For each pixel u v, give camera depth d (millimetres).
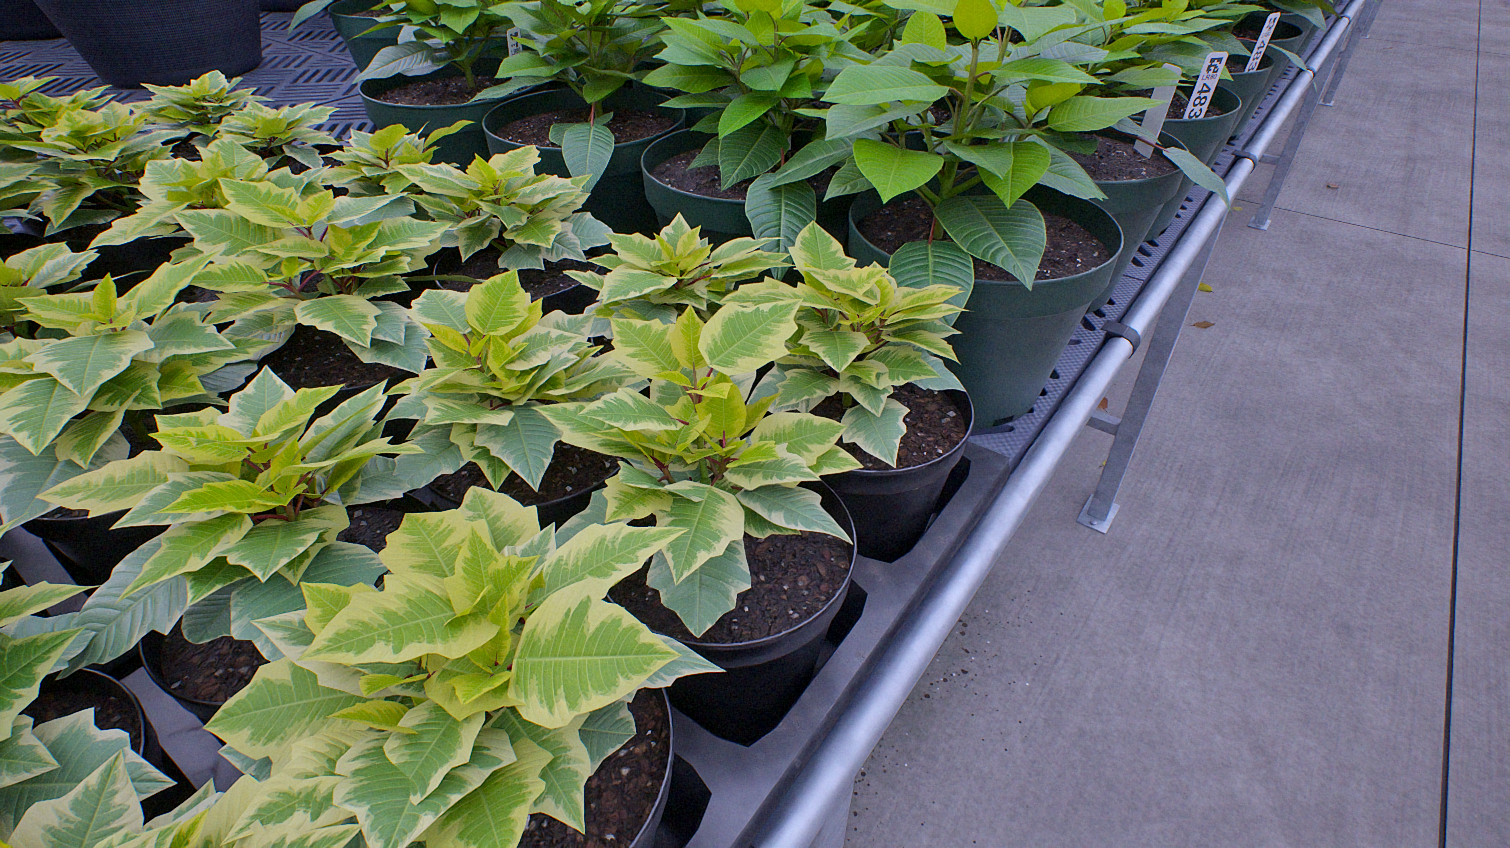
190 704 314
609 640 252
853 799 1162
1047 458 609
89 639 312
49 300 411
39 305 406
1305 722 1261
